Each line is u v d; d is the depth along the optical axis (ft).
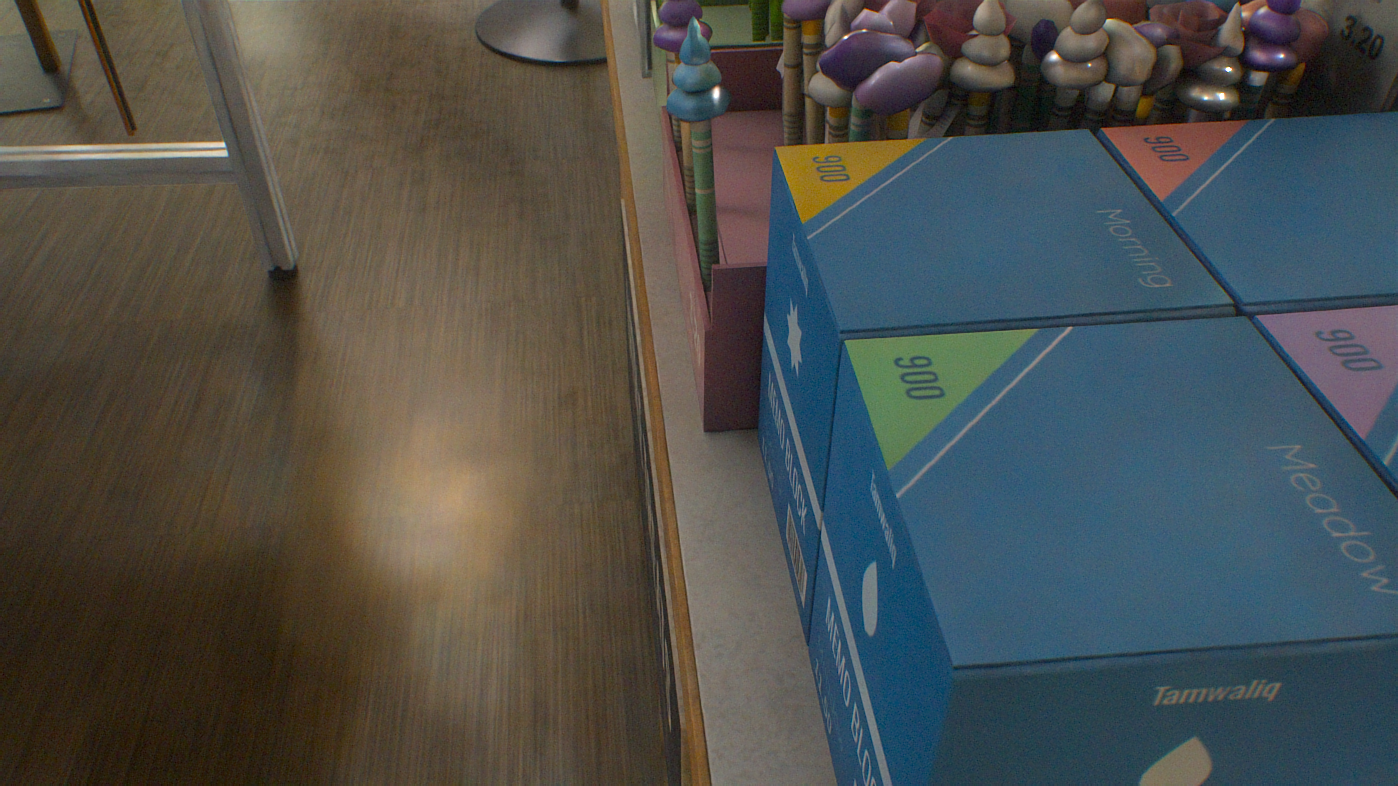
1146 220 1.162
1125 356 0.987
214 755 3.774
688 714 1.279
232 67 5.163
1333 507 0.848
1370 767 0.856
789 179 1.227
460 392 5.221
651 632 3.647
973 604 0.774
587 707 3.913
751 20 2.310
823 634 1.191
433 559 4.433
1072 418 0.924
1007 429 0.913
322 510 4.637
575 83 7.783
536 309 5.731
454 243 6.205
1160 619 0.765
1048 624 0.761
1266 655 0.750
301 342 5.508
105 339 5.518
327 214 6.430
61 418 5.071
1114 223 1.157
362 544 4.493
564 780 3.700
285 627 4.178
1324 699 0.789
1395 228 1.149
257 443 4.948
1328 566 0.803
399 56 8.102
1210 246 1.124
